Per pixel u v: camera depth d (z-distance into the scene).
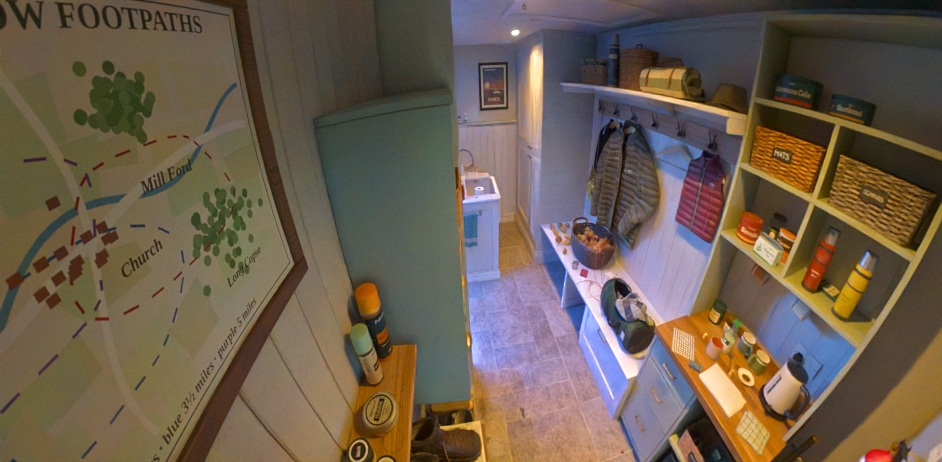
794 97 0.559
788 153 0.615
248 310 0.282
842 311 0.428
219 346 0.222
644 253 2.028
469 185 3.431
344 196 0.583
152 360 0.135
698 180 1.289
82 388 0.071
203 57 0.198
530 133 3.139
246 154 0.291
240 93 0.270
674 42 1.355
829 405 0.505
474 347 2.436
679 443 1.049
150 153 0.144
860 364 0.399
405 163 0.568
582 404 1.850
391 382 0.670
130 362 0.114
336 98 0.635
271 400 0.310
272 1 0.327
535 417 1.828
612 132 2.320
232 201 0.264
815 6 0.434
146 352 0.131
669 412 1.127
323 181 0.561
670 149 1.543
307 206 0.484
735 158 1.035
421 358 0.833
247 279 0.286
